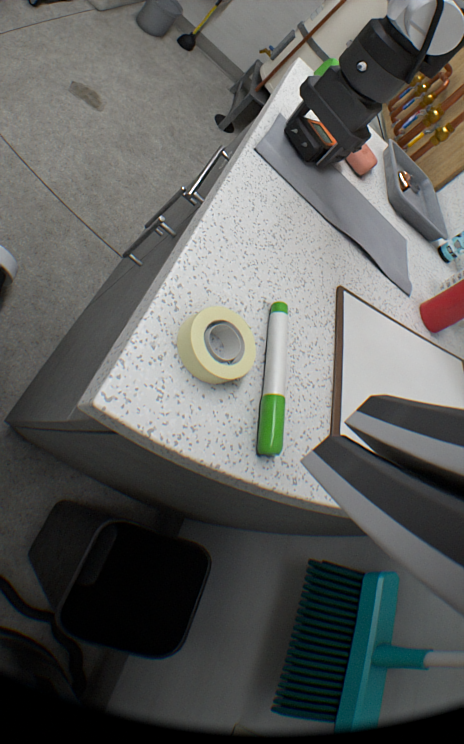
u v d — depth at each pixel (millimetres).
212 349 211
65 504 418
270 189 429
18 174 1070
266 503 224
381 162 790
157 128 1785
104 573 325
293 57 2047
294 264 362
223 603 254
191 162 1795
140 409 164
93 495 514
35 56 1472
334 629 129
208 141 2014
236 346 230
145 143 1652
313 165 544
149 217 1381
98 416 157
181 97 2118
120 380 171
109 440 217
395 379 318
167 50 2364
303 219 432
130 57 2017
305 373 264
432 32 355
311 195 472
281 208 417
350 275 414
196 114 2109
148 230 579
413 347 381
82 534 287
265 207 398
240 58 2679
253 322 274
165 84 2090
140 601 239
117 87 1768
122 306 465
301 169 510
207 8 2593
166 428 163
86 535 280
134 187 1431
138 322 213
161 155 1676
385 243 531
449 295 438
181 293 250
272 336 263
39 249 959
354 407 259
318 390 257
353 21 1864
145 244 830
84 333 544
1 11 1461
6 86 1249
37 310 822
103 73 1757
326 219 468
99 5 2068
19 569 226
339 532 290
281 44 2164
